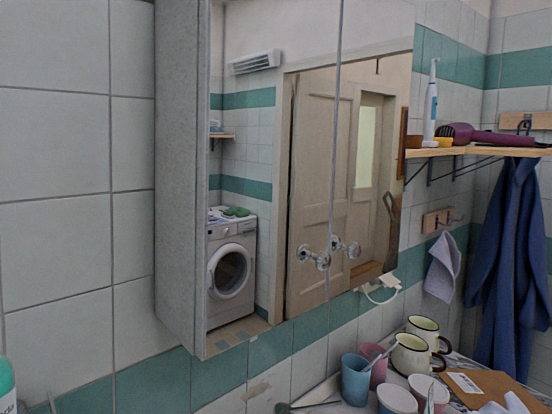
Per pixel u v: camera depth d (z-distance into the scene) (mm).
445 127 1055
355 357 876
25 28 410
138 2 491
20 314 434
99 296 495
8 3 397
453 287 1137
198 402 627
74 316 476
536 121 1264
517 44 1313
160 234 519
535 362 1307
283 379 773
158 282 533
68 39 440
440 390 814
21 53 410
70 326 474
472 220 1459
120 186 499
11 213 419
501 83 1359
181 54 441
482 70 1380
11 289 426
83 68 454
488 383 903
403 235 1077
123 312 520
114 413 528
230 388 674
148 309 546
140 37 498
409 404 770
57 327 463
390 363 980
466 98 1298
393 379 919
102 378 511
